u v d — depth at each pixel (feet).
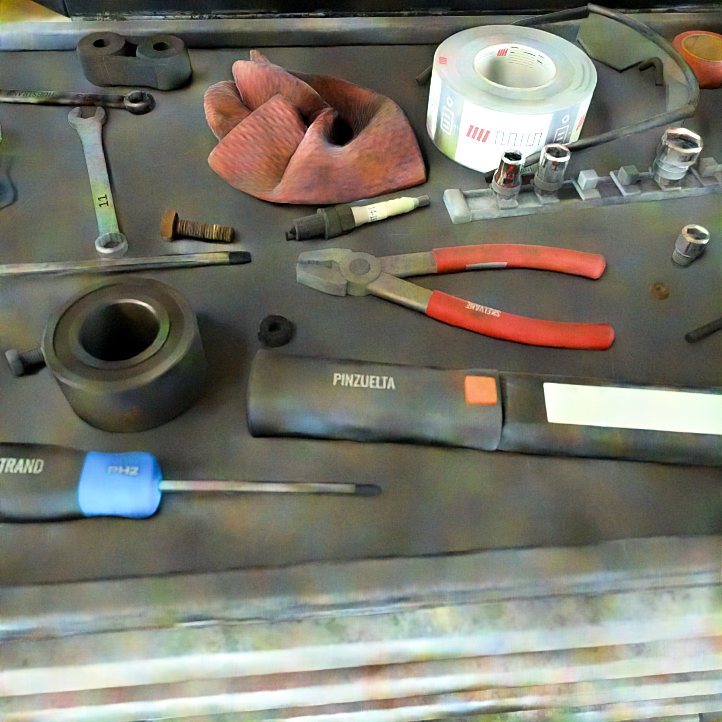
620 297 1.327
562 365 1.224
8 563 0.982
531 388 1.097
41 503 0.955
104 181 1.459
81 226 1.400
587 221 1.455
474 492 1.070
